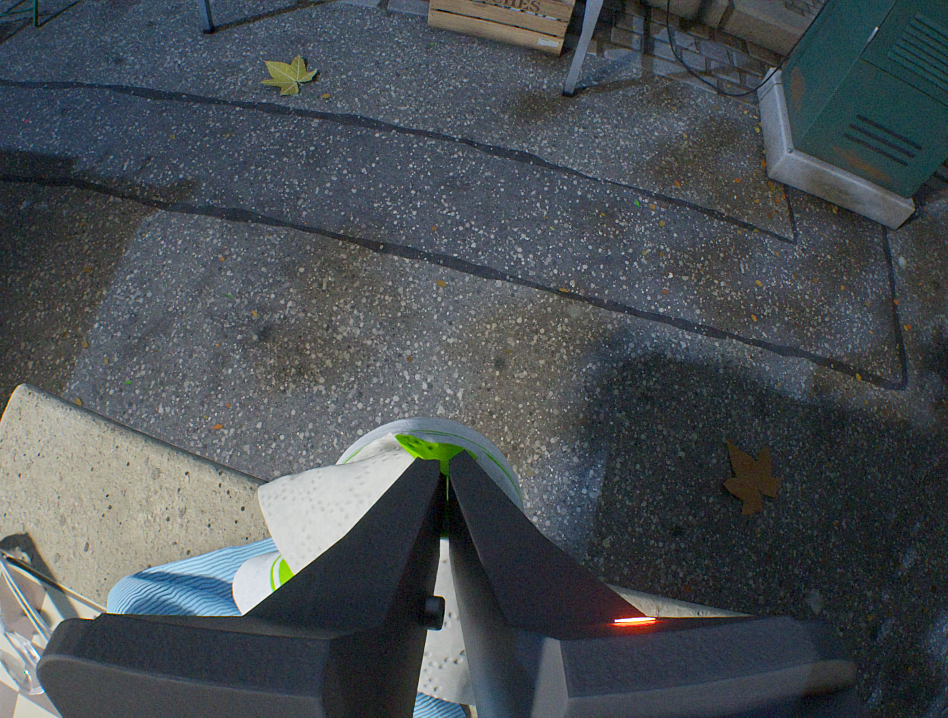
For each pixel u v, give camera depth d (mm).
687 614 485
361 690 60
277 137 1544
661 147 1677
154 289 1343
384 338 1360
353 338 1352
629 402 1365
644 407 1365
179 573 443
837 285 1574
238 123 1552
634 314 1452
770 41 1956
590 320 1433
